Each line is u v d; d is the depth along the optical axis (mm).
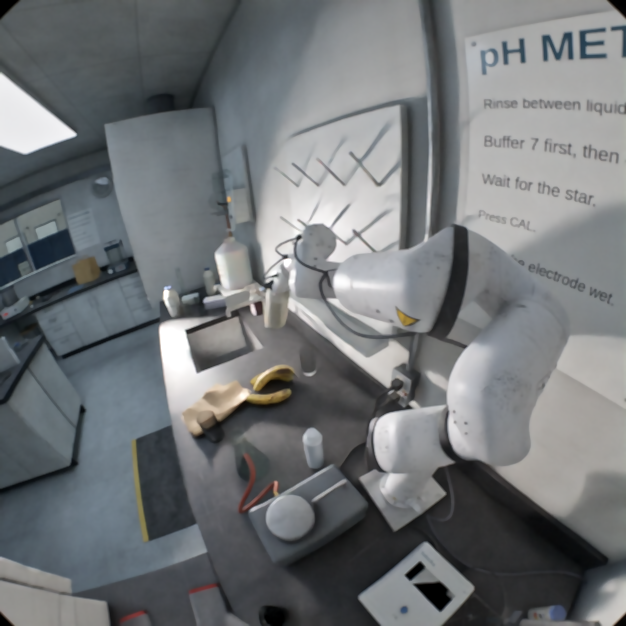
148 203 1453
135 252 1536
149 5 485
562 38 119
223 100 1192
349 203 626
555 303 177
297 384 959
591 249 224
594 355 251
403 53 329
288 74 637
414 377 636
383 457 321
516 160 276
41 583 152
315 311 884
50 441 1122
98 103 1190
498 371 156
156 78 1197
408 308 210
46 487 1069
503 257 210
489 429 146
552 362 158
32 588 131
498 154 296
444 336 214
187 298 1645
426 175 437
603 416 242
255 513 437
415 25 272
